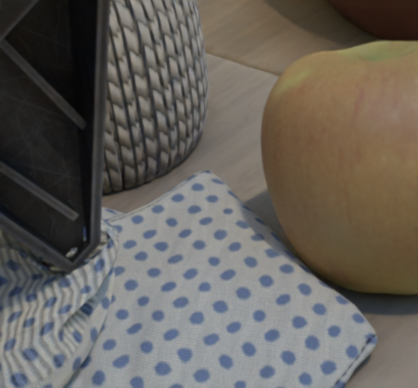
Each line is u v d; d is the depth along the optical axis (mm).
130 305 326
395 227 306
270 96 323
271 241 338
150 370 310
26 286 321
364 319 320
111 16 365
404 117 297
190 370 310
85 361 316
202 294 324
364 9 706
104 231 314
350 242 314
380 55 335
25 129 291
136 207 393
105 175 391
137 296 328
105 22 269
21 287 322
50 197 296
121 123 381
